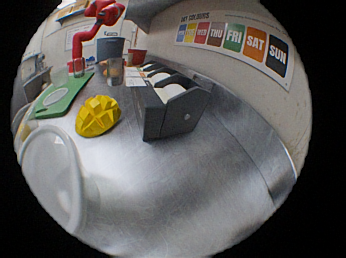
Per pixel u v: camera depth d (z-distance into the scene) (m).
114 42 0.643
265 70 0.110
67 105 0.165
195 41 0.300
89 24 0.983
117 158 0.124
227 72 0.225
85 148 0.117
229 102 0.219
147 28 0.732
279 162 0.065
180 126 0.170
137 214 0.066
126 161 0.124
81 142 0.122
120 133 0.162
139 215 0.065
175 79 0.174
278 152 0.077
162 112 0.132
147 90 0.157
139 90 0.154
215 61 0.254
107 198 0.072
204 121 0.244
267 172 0.092
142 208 0.074
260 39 0.080
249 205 0.055
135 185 0.099
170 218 0.066
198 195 0.096
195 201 0.088
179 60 0.428
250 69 0.153
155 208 0.077
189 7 0.240
